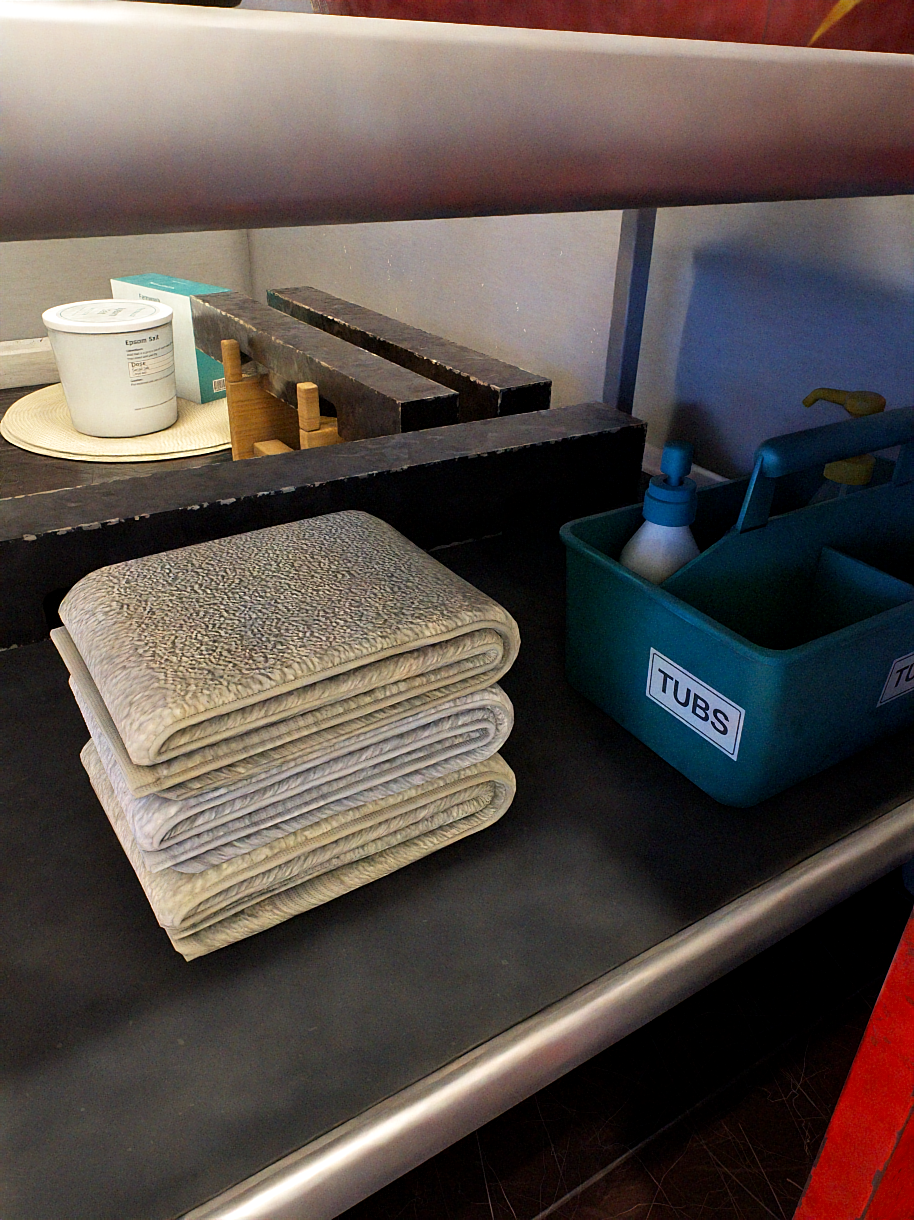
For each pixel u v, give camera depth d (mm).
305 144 161
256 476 700
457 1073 345
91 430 1496
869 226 747
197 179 154
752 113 212
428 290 1345
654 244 949
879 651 496
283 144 159
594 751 547
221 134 153
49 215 145
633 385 953
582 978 407
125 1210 319
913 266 724
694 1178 512
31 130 139
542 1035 360
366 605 428
